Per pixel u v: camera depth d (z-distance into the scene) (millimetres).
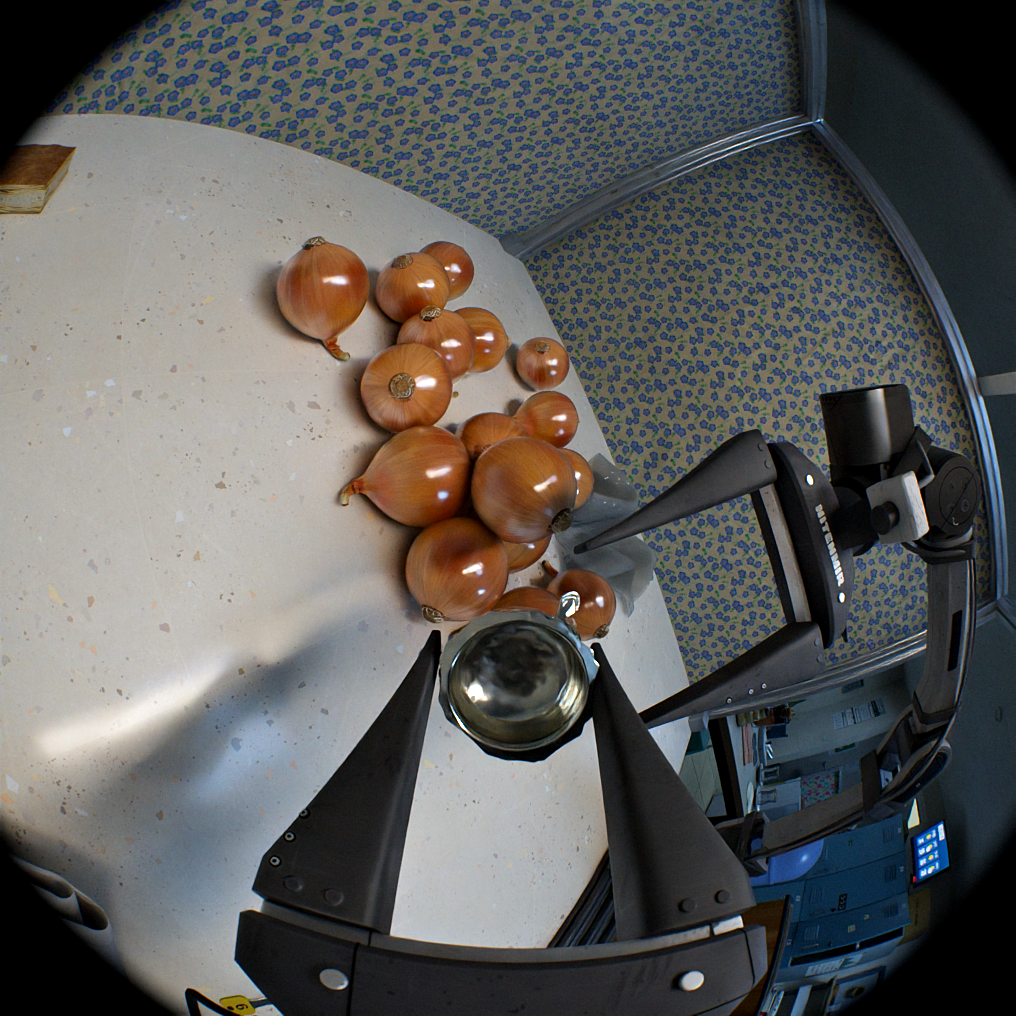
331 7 165
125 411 186
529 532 303
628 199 711
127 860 90
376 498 316
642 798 100
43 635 110
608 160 614
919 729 215
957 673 188
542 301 871
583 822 406
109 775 112
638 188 675
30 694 90
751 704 747
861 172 414
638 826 91
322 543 291
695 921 58
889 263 471
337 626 278
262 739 202
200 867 125
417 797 269
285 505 275
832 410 235
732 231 635
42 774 74
